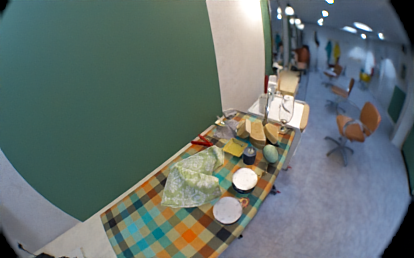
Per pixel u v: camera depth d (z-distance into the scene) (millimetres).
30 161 144
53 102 196
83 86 253
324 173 1003
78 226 277
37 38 93
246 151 459
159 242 278
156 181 481
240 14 624
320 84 2854
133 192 444
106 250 224
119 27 262
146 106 420
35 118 156
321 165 1099
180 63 457
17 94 91
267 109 564
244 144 547
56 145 221
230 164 494
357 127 816
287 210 875
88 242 229
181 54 446
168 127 517
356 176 715
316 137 1459
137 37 313
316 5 1258
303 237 589
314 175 1045
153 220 344
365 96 1828
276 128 553
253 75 966
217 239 273
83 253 175
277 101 903
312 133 1543
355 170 779
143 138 449
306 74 3643
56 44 150
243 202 353
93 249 211
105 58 273
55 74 179
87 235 255
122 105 358
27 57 89
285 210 883
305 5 1520
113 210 372
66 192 251
